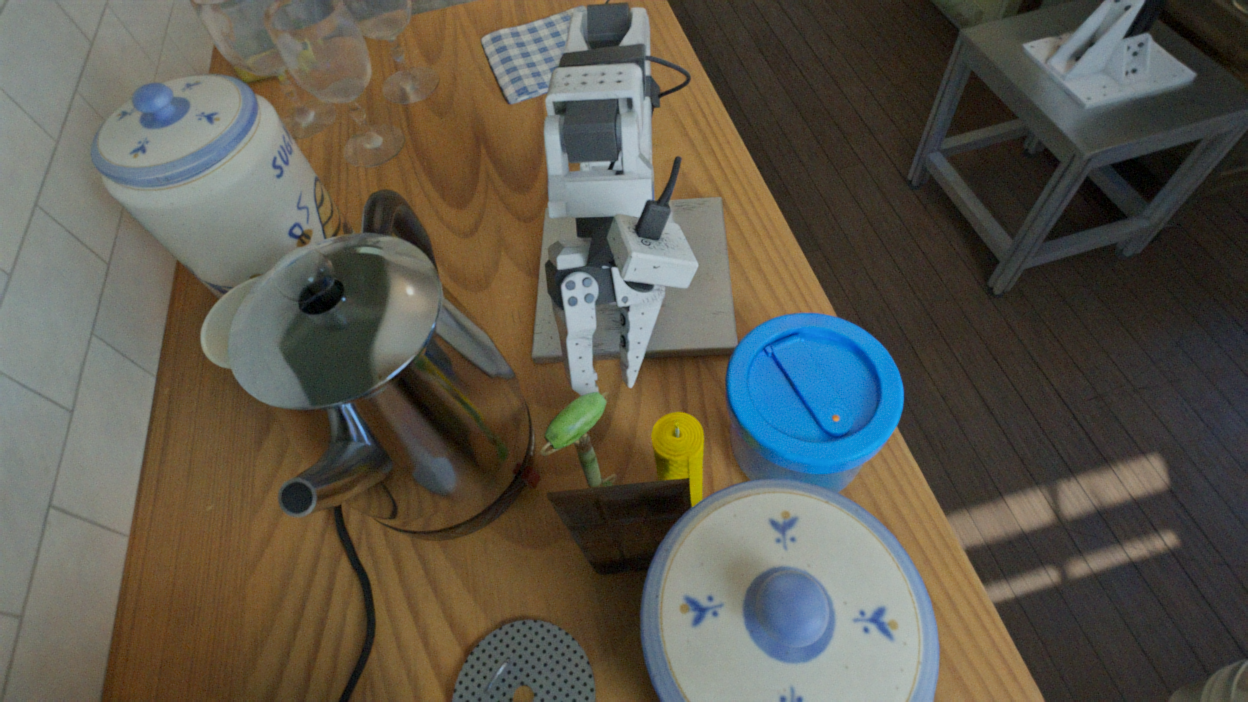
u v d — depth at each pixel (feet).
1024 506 4.474
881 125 6.631
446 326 1.206
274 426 1.850
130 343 1.899
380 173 2.393
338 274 1.164
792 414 1.410
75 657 1.456
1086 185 5.979
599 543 1.302
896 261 5.689
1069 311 5.276
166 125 1.561
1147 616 4.052
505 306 2.014
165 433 1.867
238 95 1.632
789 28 7.647
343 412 1.109
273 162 1.659
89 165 1.927
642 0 2.866
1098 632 4.027
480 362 1.319
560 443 1.251
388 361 1.093
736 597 0.884
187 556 1.664
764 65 7.312
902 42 7.332
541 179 2.306
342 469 1.091
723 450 1.700
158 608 1.598
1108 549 4.281
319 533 1.668
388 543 1.639
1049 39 4.681
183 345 2.035
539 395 1.834
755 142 6.648
